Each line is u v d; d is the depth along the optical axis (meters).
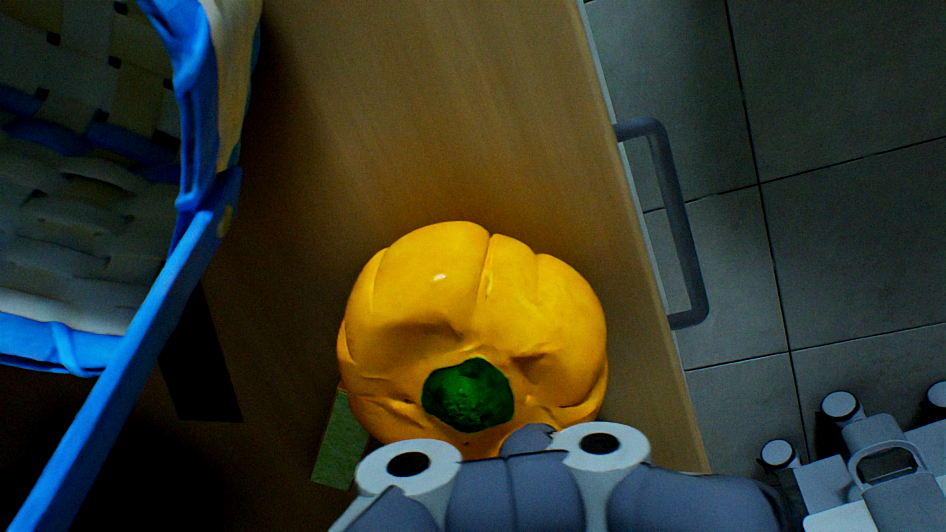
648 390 0.347
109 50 0.280
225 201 0.193
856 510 1.186
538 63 0.266
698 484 0.131
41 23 0.276
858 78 1.090
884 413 1.441
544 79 0.269
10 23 0.277
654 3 1.064
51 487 0.116
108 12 0.271
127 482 0.367
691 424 0.357
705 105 1.140
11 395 0.403
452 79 0.273
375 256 0.291
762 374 1.422
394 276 0.266
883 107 1.109
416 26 0.263
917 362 1.364
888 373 1.386
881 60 1.072
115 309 0.242
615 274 0.313
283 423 0.389
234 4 0.191
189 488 0.398
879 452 1.283
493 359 0.266
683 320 0.438
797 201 1.211
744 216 1.238
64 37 0.279
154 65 0.280
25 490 0.348
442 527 0.139
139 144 0.289
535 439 0.210
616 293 0.318
